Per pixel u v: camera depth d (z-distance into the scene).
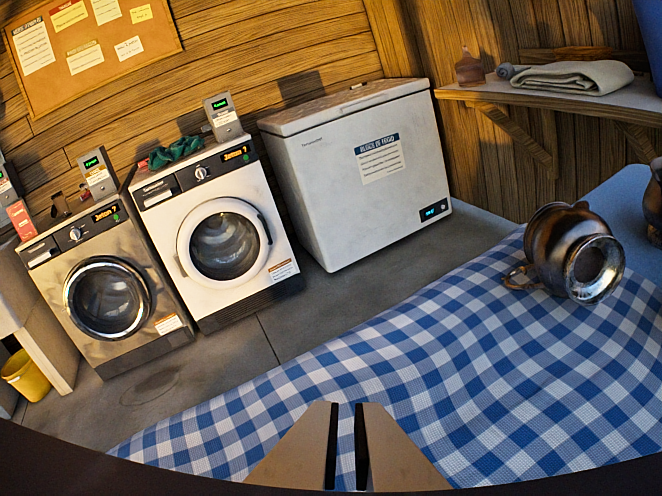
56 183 1.935
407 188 2.086
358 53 2.358
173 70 1.994
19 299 1.621
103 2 1.679
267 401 0.313
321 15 2.182
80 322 1.626
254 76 2.182
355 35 2.306
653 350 0.216
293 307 1.980
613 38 0.945
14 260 1.703
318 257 2.162
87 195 1.793
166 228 1.697
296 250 2.518
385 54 2.341
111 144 2.001
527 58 1.338
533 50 1.288
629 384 0.205
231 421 0.302
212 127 1.723
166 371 1.790
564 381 0.234
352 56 2.494
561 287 0.280
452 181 2.320
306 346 1.691
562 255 0.270
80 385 1.848
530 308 0.310
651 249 0.305
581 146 1.305
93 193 1.578
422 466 0.062
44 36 1.610
